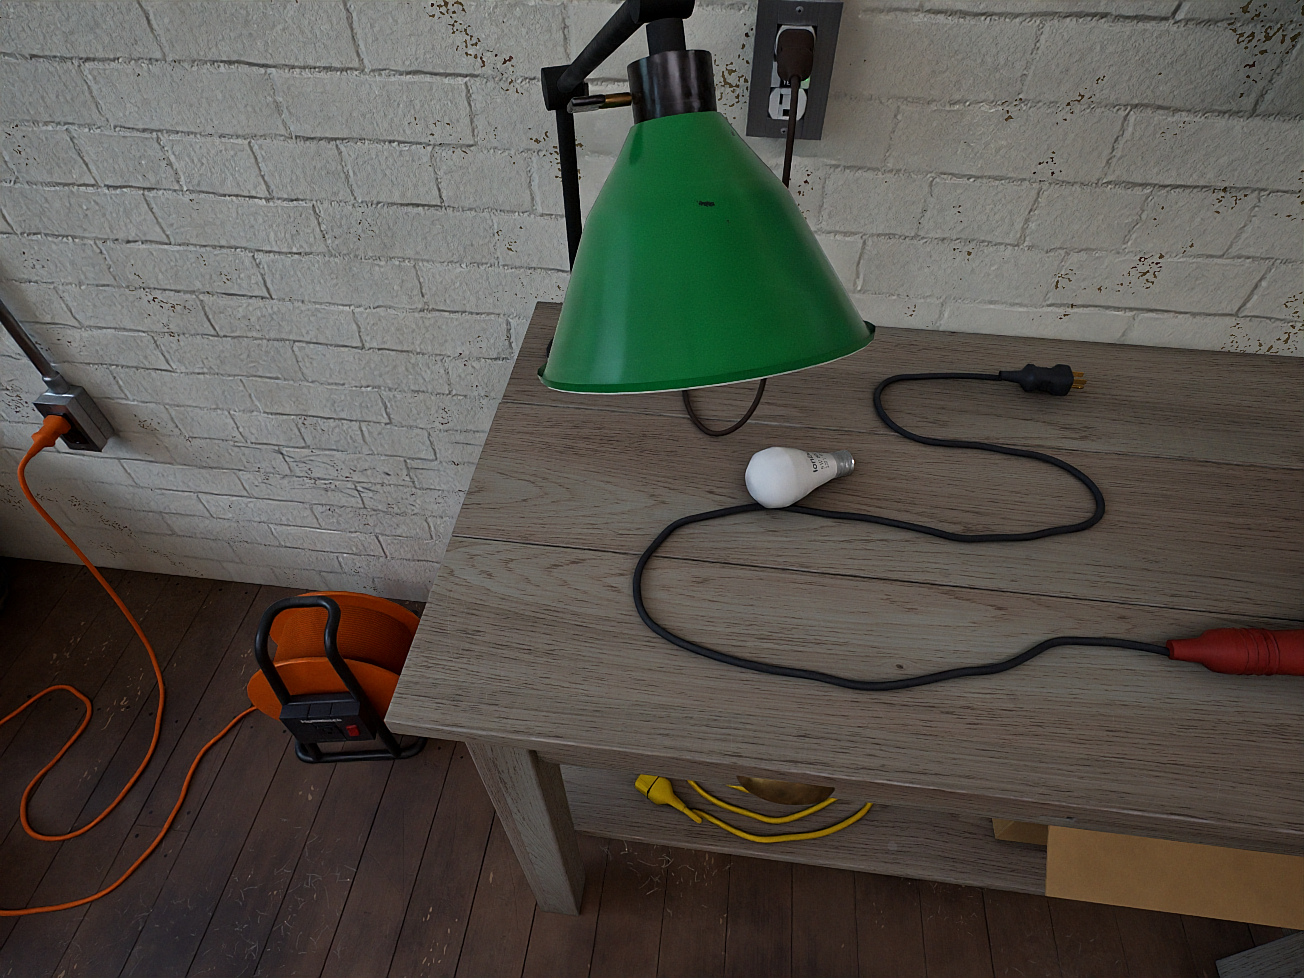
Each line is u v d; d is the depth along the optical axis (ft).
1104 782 1.905
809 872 4.131
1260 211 2.582
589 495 2.518
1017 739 1.977
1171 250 2.722
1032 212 2.682
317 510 4.588
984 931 3.947
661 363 1.084
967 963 3.855
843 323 1.159
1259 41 2.221
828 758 1.947
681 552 2.367
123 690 4.834
